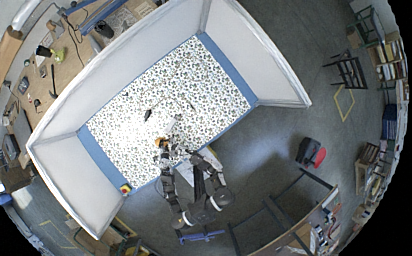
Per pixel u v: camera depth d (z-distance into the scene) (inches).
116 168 45.42
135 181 45.25
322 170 74.82
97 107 43.41
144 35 28.57
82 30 38.83
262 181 74.92
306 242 30.49
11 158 33.21
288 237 40.57
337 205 40.54
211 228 73.93
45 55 37.88
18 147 39.03
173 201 34.90
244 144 75.62
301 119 75.95
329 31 77.70
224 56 46.47
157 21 27.11
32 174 71.69
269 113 76.08
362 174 67.80
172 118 42.60
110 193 40.91
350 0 74.01
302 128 75.79
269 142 75.62
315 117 75.96
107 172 45.35
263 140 75.66
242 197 74.65
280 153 75.40
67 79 40.68
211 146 75.62
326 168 74.83
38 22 34.27
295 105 26.83
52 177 25.57
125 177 45.28
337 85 76.54
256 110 76.13
